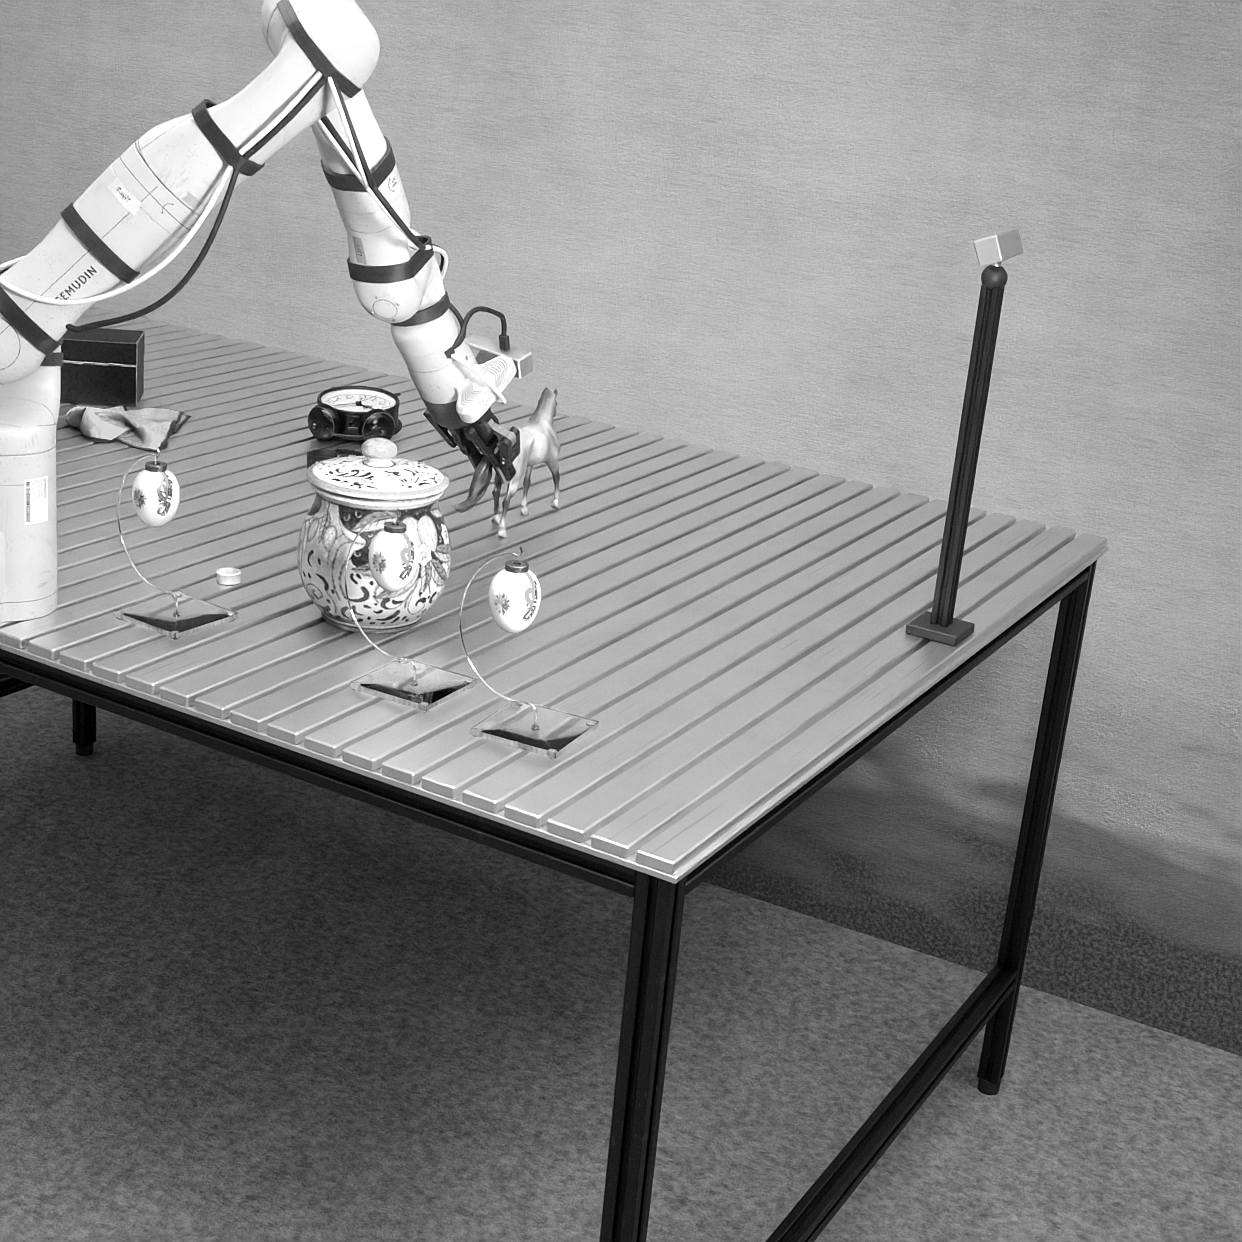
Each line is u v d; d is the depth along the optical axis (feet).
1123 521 9.329
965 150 9.228
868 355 9.733
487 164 10.496
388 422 8.619
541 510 7.942
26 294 5.761
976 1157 8.696
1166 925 9.762
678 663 6.403
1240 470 9.002
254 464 8.201
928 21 9.153
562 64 10.126
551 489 8.260
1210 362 8.940
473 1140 8.465
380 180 6.133
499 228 10.564
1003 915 10.184
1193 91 8.668
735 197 9.855
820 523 8.145
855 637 6.793
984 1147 8.777
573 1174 8.298
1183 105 8.704
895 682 6.399
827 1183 7.253
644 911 5.108
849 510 8.384
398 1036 9.203
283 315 11.420
